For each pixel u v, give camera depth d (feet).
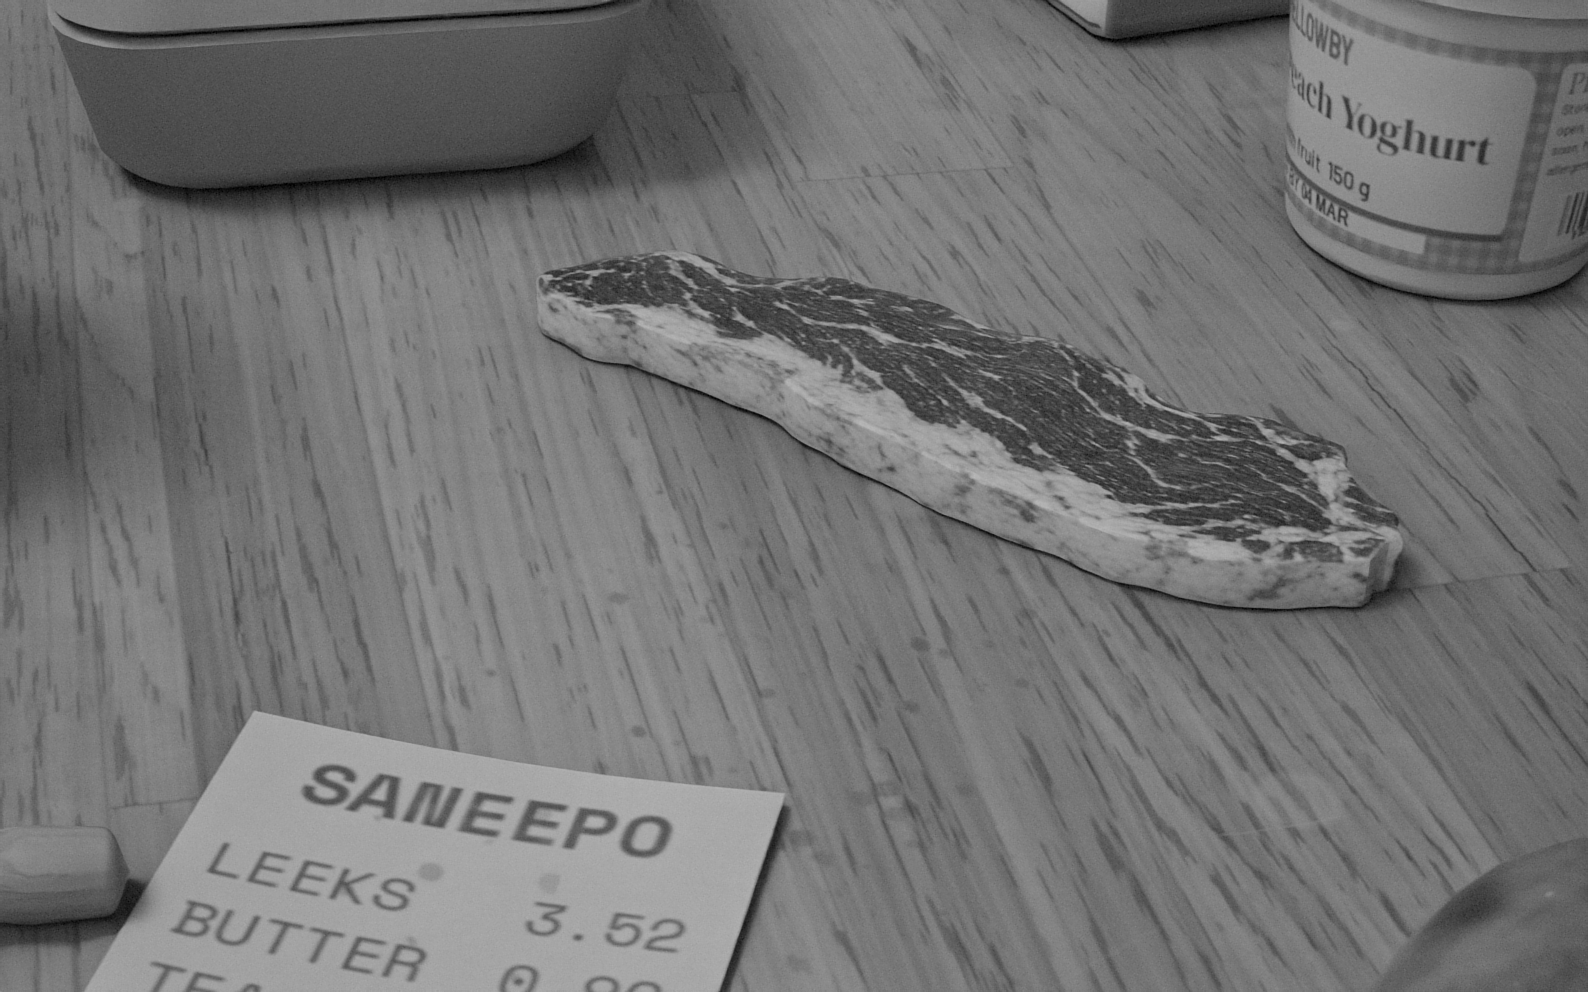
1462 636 1.300
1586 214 1.585
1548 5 1.470
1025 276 1.565
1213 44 1.879
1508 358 1.538
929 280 1.550
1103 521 1.298
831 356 1.402
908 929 1.087
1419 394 1.494
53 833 1.023
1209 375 1.489
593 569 1.277
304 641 1.206
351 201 1.565
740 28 1.826
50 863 1.013
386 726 1.161
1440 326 1.563
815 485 1.358
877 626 1.261
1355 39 1.521
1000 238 1.602
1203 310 1.551
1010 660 1.249
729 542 1.307
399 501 1.308
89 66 1.478
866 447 1.355
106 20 1.455
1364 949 1.103
